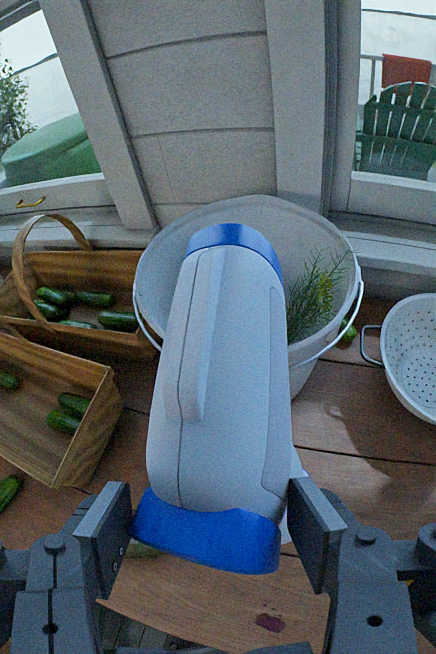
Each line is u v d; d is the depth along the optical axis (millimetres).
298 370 368
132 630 848
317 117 358
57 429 510
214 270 98
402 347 480
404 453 411
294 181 450
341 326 533
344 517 76
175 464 86
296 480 97
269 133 414
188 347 91
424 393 437
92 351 614
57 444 515
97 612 897
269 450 88
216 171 494
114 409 503
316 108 348
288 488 102
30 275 720
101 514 77
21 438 531
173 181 532
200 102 401
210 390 88
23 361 613
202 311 93
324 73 307
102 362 609
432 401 426
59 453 504
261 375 92
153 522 85
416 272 468
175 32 320
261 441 86
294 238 453
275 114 373
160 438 91
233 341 92
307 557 75
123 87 403
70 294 702
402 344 480
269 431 89
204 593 348
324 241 405
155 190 559
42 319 530
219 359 91
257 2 266
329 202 533
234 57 334
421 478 382
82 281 723
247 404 87
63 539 60
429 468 387
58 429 509
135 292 366
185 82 380
